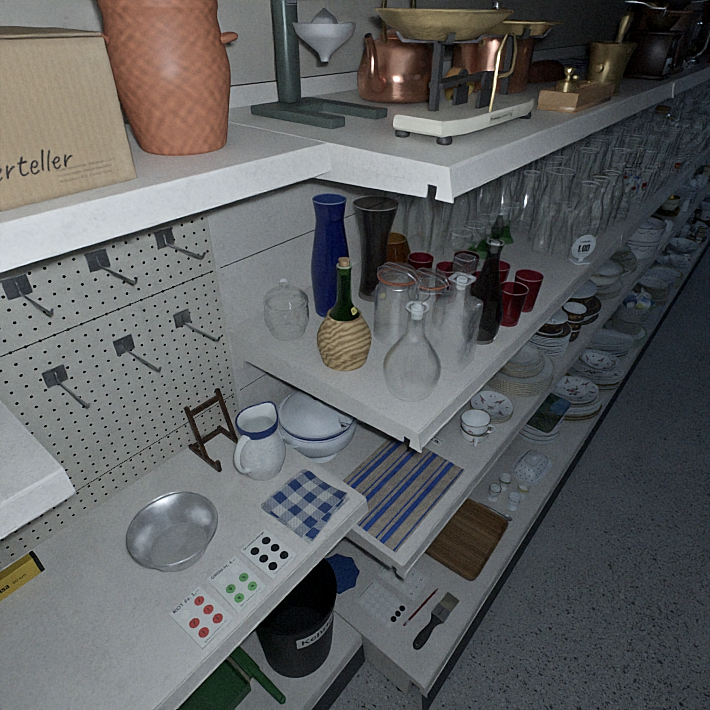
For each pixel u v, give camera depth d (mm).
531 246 1684
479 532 1833
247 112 974
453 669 1605
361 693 1546
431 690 1479
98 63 518
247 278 1223
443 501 1354
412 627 1557
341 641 1520
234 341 1247
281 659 1359
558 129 909
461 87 859
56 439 988
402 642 1520
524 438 2216
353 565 1725
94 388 1011
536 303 1358
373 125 883
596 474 2286
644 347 3021
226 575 990
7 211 499
